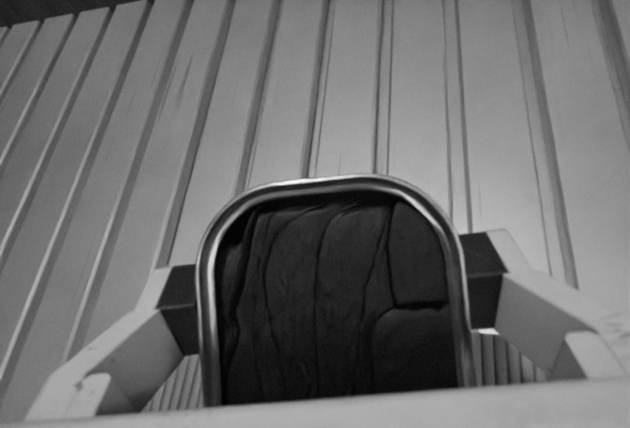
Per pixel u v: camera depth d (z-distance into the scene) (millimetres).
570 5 250
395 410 58
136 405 94
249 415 61
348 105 261
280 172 252
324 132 257
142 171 283
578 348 69
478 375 175
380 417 58
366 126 250
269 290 98
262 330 98
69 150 313
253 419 61
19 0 704
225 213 96
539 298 81
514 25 254
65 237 275
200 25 337
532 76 249
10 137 339
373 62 271
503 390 59
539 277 85
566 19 246
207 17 340
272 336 98
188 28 340
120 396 82
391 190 93
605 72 224
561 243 201
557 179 207
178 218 273
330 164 245
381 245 95
